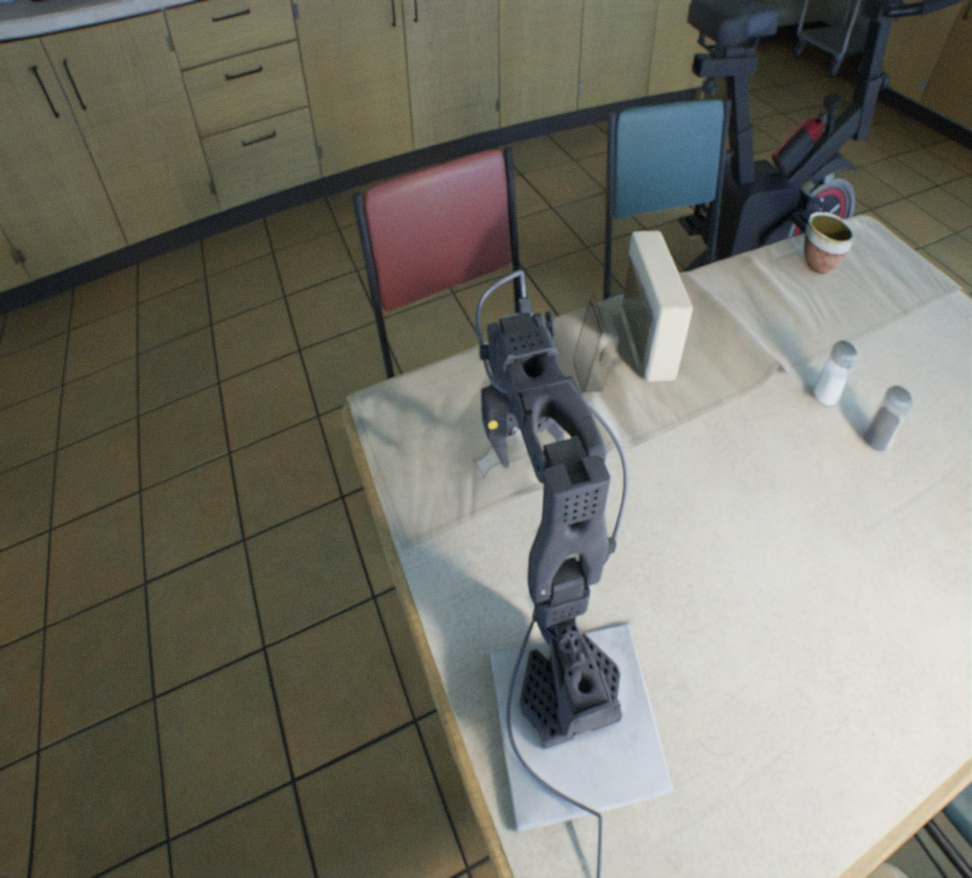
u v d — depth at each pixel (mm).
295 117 2344
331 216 2602
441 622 665
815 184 2005
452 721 600
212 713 1333
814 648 633
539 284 2275
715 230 1538
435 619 667
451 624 664
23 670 1379
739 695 607
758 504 751
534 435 478
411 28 2337
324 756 1284
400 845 1176
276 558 1587
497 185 1204
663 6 2775
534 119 2870
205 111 2157
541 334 535
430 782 1254
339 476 1750
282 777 1253
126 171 2139
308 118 2372
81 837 1161
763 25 1522
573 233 2483
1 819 1180
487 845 532
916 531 719
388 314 2182
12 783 1222
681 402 856
